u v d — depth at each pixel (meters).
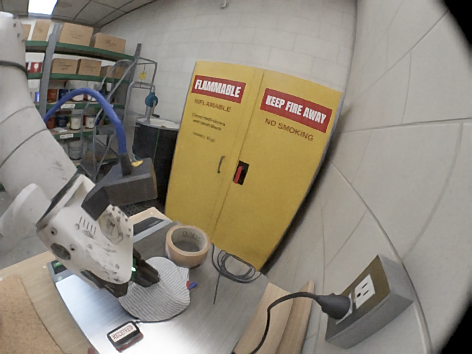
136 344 0.158
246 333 0.276
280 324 0.301
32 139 0.088
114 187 0.124
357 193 0.369
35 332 0.115
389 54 0.244
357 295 0.125
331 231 0.452
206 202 1.411
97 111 2.853
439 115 0.080
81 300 0.186
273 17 1.132
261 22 1.209
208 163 1.325
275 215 1.114
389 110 0.264
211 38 1.525
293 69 1.207
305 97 0.859
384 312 0.076
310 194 1.273
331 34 0.913
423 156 0.121
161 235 0.399
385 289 0.086
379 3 0.219
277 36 1.183
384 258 0.122
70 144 2.050
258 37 1.277
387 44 0.246
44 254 0.284
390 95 0.259
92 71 1.812
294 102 0.902
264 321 0.309
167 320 0.213
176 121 1.955
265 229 1.173
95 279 0.140
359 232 0.272
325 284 0.296
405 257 0.105
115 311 0.197
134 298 0.205
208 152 1.305
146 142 1.513
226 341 0.196
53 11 1.420
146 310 0.201
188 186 1.481
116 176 0.131
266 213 1.148
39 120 0.100
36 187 0.070
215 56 1.559
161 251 0.353
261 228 1.189
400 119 0.206
